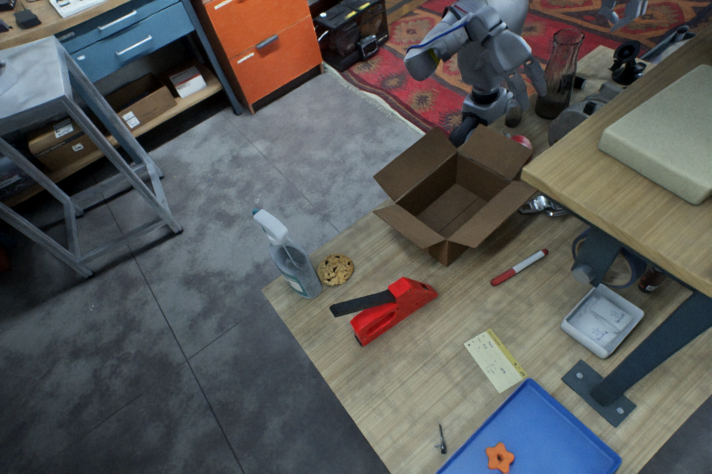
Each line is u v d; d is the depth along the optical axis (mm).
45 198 2697
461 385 753
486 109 1355
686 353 722
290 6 2520
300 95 2871
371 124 2579
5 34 1950
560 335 774
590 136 507
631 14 1031
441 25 1041
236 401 1732
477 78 1264
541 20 2875
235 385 1772
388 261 927
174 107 2682
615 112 522
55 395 1888
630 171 468
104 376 1901
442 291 863
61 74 1691
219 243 2236
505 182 877
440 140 933
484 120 1388
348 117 2654
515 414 710
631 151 455
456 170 982
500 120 1119
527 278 849
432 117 2507
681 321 445
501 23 915
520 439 688
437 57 1000
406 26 3119
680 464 1373
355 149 2477
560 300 812
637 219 433
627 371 577
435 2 3242
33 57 1805
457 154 941
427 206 988
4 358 2048
